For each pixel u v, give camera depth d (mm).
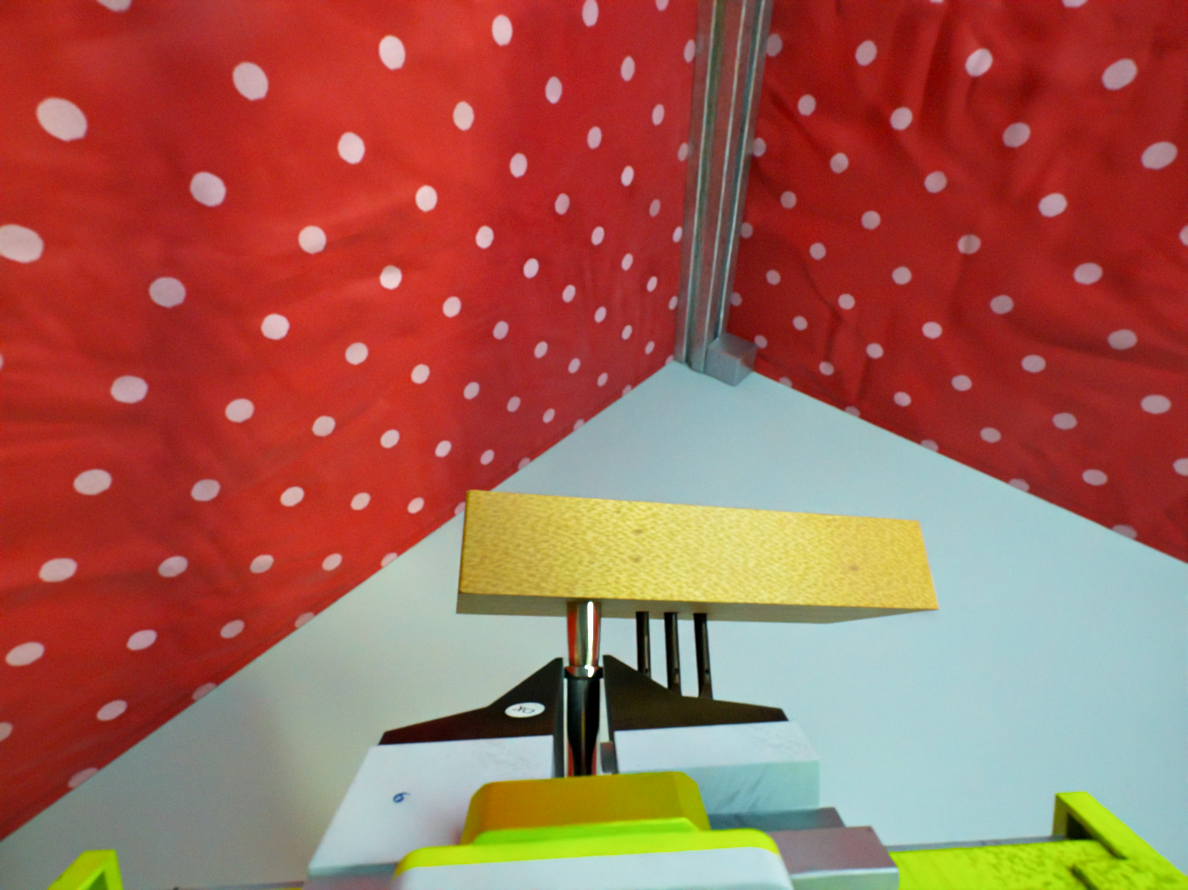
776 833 91
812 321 531
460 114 325
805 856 86
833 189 456
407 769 107
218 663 380
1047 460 448
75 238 232
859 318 497
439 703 371
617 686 145
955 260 421
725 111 445
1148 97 312
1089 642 377
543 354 473
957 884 91
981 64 354
